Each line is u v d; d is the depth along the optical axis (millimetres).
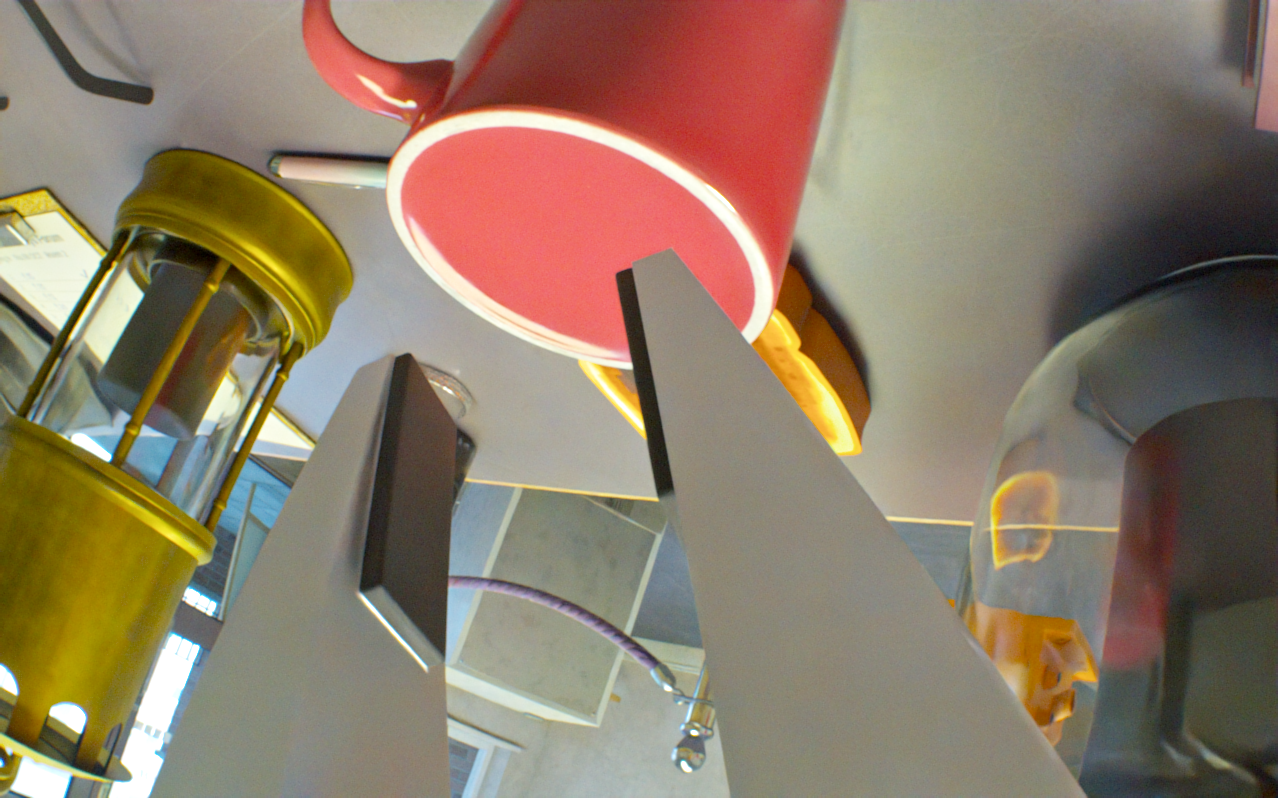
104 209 442
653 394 71
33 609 279
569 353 210
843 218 283
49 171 422
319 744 52
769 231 157
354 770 55
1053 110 213
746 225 151
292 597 62
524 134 148
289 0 264
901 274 297
